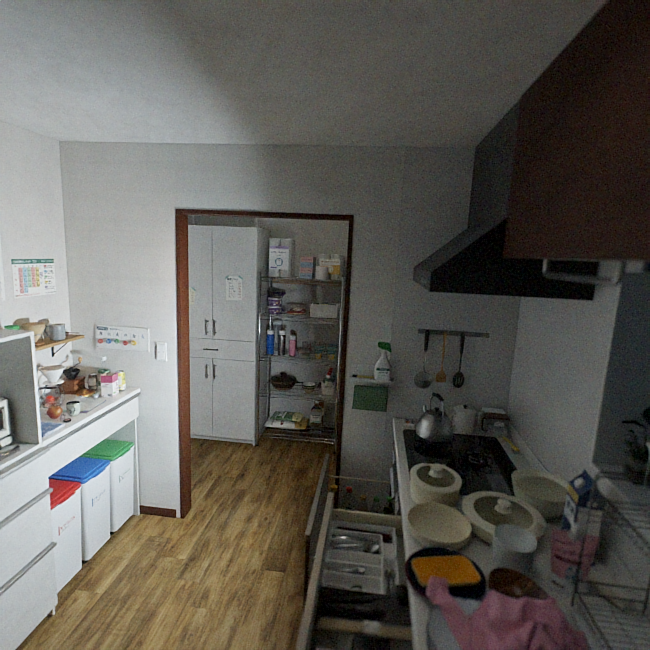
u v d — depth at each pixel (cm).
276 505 298.9
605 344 144.5
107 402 240.4
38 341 232.6
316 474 343.1
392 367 245.6
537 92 129.1
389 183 229.1
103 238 254.5
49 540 194.8
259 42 119.3
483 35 110.2
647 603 112.2
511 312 232.5
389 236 233.7
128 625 199.6
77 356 269.9
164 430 271.1
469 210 223.7
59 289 255.7
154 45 123.9
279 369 419.2
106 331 263.7
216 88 155.1
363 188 231.2
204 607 211.5
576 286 154.2
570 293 154.9
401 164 226.7
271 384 422.9
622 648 101.4
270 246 368.3
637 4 79.3
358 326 244.3
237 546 255.9
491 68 128.9
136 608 209.1
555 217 110.0
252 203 240.0
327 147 229.9
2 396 185.7
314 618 126.8
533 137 130.1
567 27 104.7
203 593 220.0
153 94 164.1
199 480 326.5
